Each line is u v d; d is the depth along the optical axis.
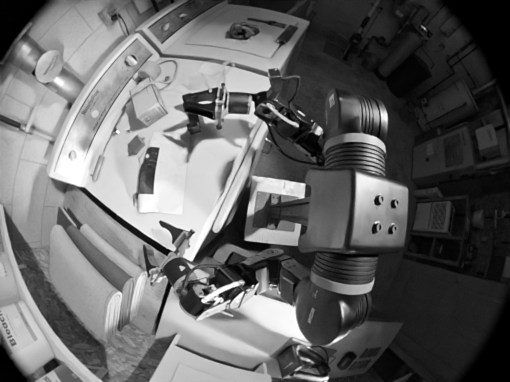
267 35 0.501
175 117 0.475
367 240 0.136
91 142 0.423
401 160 1.411
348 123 0.176
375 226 0.134
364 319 0.159
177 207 0.454
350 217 0.140
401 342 0.689
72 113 0.301
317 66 1.467
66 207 0.472
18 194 0.188
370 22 0.781
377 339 0.443
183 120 0.474
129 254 0.466
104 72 0.324
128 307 0.362
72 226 0.355
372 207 0.138
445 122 0.899
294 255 1.355
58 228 0.278
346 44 1.419
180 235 0.319
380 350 0.436
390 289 1.299
